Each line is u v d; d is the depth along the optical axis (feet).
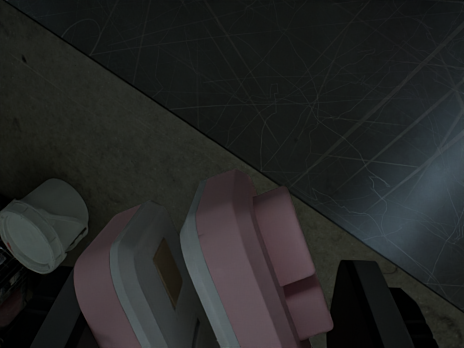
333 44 0.642
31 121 6.016
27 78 5.655
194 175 5.322
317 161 0.746
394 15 0.588
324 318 0.257
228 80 0.738
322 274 5.289
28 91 5.762
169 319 0.251
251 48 0.696
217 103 0.768
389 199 0.726
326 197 0.772
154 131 5.240
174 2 0.707
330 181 0.754
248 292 0.220
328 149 0.727
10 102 6.012
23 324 0.239
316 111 0.704
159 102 0.814
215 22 0.698
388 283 4.976
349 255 5.003
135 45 0.775
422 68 0.607
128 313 0.224
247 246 0.218
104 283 0.224
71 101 5.534
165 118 5.088
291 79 0.695
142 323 0.226
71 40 0.824
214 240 0.219
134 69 0.800
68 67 5.289
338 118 0.695
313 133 0.725
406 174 0.693
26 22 5.213
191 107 0.792
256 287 0.219
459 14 0.551
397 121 0.659
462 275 0.736
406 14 0.581
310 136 0.729
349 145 0.709
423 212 0.712
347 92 0.669
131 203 5.982
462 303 0.763
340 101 0.680
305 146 0.742
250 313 0.222
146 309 0.228
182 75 0.768
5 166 6.768
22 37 5.353
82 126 5.664
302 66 0.678
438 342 5.101
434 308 4.888
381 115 0.665
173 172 5.427
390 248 0.770
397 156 0.685
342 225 0.787
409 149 0.672
